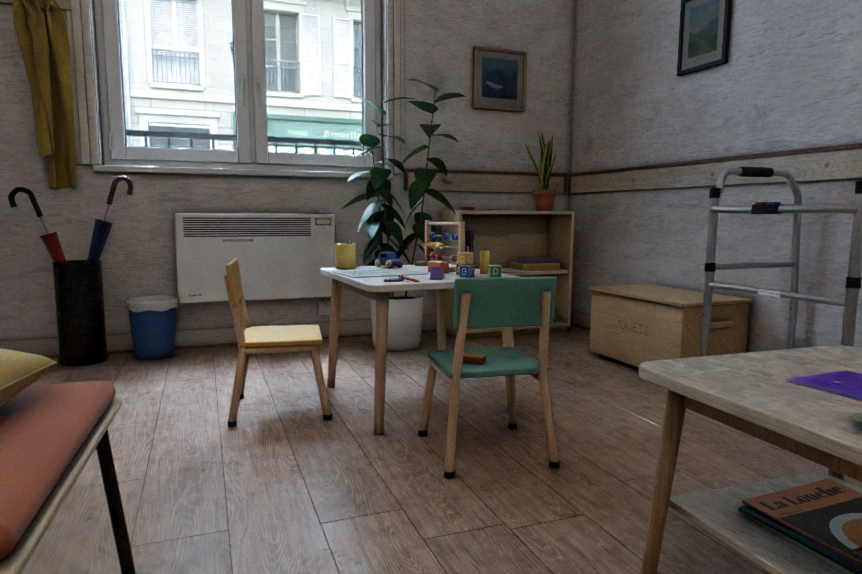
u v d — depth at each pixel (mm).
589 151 3503
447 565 1170
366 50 3249
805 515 970
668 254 2943
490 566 1168
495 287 1526
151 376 2506
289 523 1325
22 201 2723
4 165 2682
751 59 2460
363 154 3350
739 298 2494
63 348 2661
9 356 662
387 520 1340
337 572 1145
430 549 1226
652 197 3031
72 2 2678
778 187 2369
